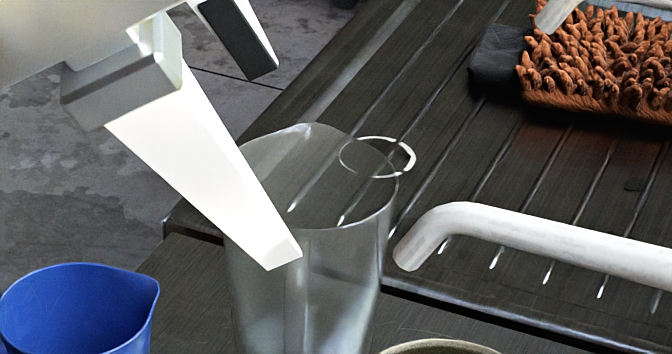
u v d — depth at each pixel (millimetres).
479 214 543
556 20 733
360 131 1362
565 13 730
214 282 1152
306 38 3440
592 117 1399
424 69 1464
